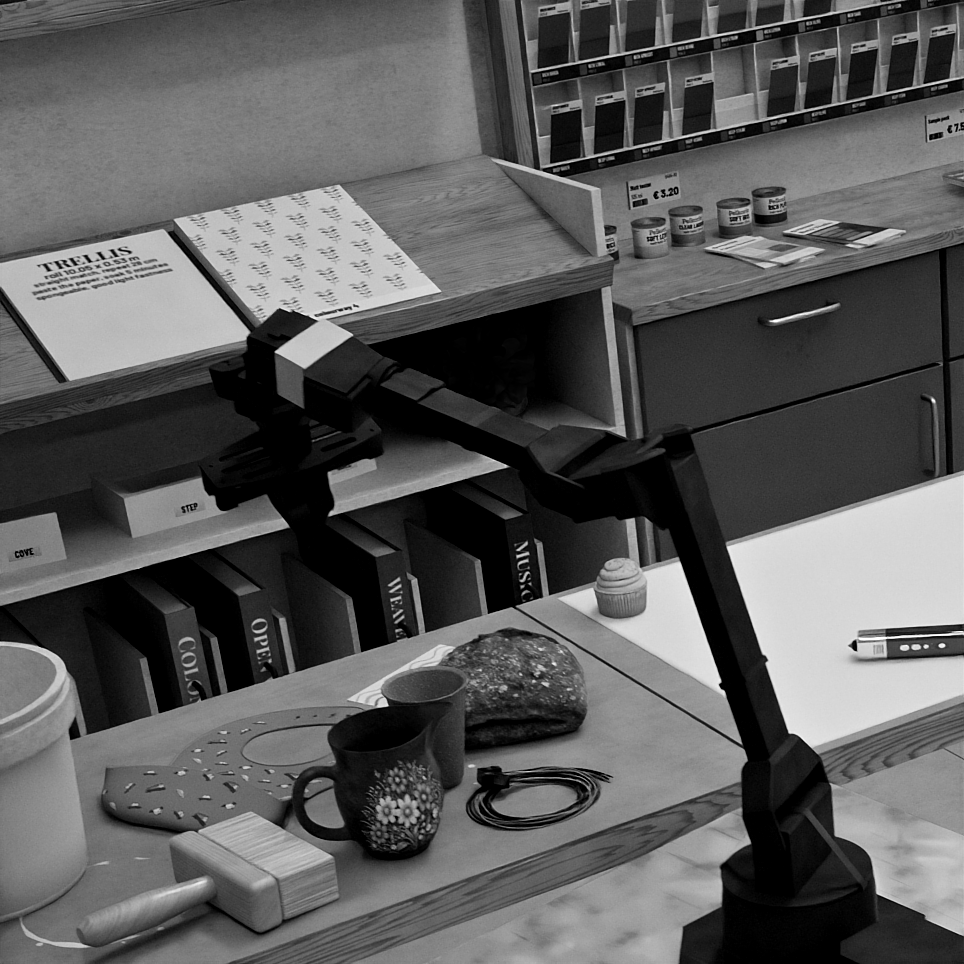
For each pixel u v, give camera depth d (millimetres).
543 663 2346
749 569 2718
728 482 4018
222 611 3787
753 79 4156
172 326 3481
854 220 4156
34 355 3420
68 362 3391
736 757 2283
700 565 1751
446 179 3892
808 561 2724
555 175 3810
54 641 3920
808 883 1853
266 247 3640
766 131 4197
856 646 2455
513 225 3800
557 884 2170
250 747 2405
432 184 3876
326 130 3822
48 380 3377
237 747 2403
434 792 2129
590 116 4054
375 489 3710
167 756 2403
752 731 1805
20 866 2099
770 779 1801
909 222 4107
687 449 1754
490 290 3604
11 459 3759
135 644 3860
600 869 2190
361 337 3532
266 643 3744
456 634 2624
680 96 4129
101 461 3838
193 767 2369
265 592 3708
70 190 3645
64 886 2148
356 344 1819
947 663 2435
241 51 3700
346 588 3955
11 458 3758
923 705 2349
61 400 3325
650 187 4167
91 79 3597
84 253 3610
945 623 2528
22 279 3542
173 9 3476
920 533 2772
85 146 3631
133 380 3367
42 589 3471
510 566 3931
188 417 3887
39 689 2184
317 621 4015
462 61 3898
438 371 3799
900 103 4322
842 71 4282
